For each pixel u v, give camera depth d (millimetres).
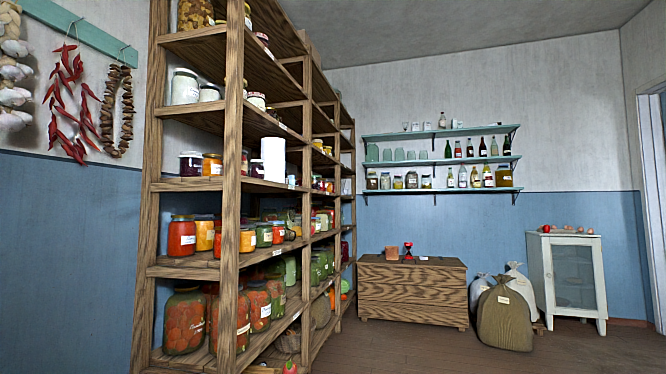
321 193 1999
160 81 1145
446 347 2183
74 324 907
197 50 1244
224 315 963
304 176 1763
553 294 2486
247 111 1150
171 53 1300
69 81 882
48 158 851
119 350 1041
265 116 1234
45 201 842
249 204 1892
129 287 1080
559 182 2857
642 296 2627
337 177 2536
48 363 844
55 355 860
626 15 2652
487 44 3069
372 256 3014
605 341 2313
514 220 2930
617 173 2746
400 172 3262
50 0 855
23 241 795
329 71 3590
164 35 1129
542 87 2965
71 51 918
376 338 2327
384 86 3392
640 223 2634
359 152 3405
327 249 2381
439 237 3098
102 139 986
